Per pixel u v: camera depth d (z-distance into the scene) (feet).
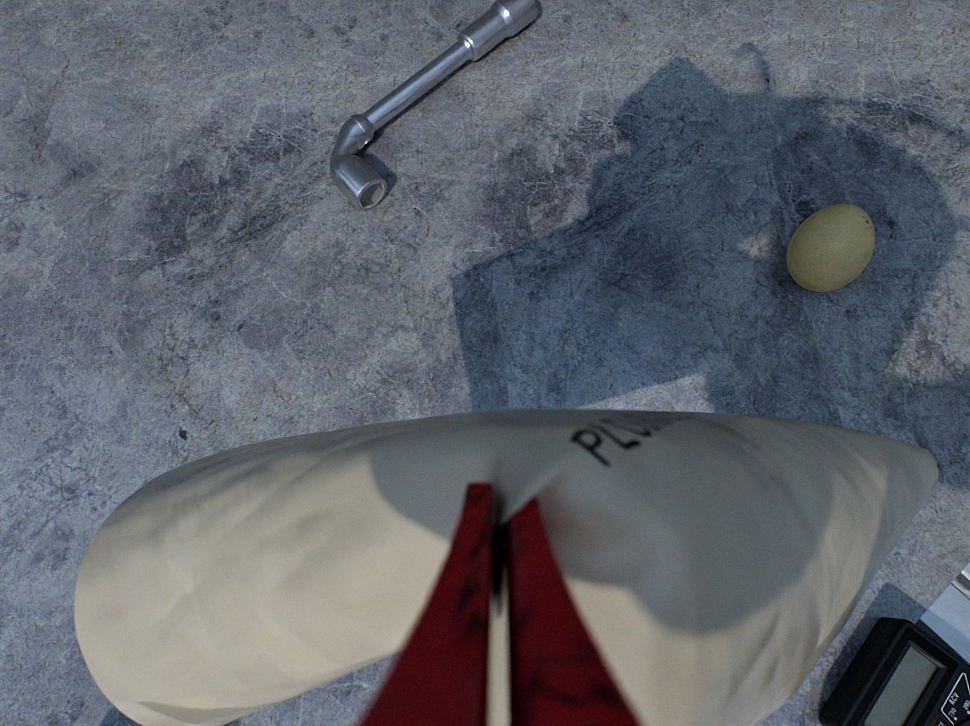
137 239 1.575
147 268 1.547
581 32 1.682
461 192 1.554
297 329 1.467
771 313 1.400
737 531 0.342
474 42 1.602
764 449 0.451
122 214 1.601
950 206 1.450
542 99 1.624
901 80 1.565
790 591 0.388
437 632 0.188
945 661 1.100
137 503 0.573
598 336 1.411
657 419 0.393
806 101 1.566
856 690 1.100
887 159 1.499
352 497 0.387
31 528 1.363
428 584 0.346
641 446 0.319
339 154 1.520
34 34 1.811
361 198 1.545
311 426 1.391
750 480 0.380
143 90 1.722
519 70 1.658
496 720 0.304
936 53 1.582
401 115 1.639
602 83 1.626
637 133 1.571
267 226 1.561
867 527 0.515
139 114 1.698
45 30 1.814
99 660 0.530
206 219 1.580
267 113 1.670
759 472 0.400
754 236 1.461
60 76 1.757
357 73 1.692
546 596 0.208
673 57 1.636
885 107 1.544
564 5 1.715
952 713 1.076
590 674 0.171
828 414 1.321
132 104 1.710
